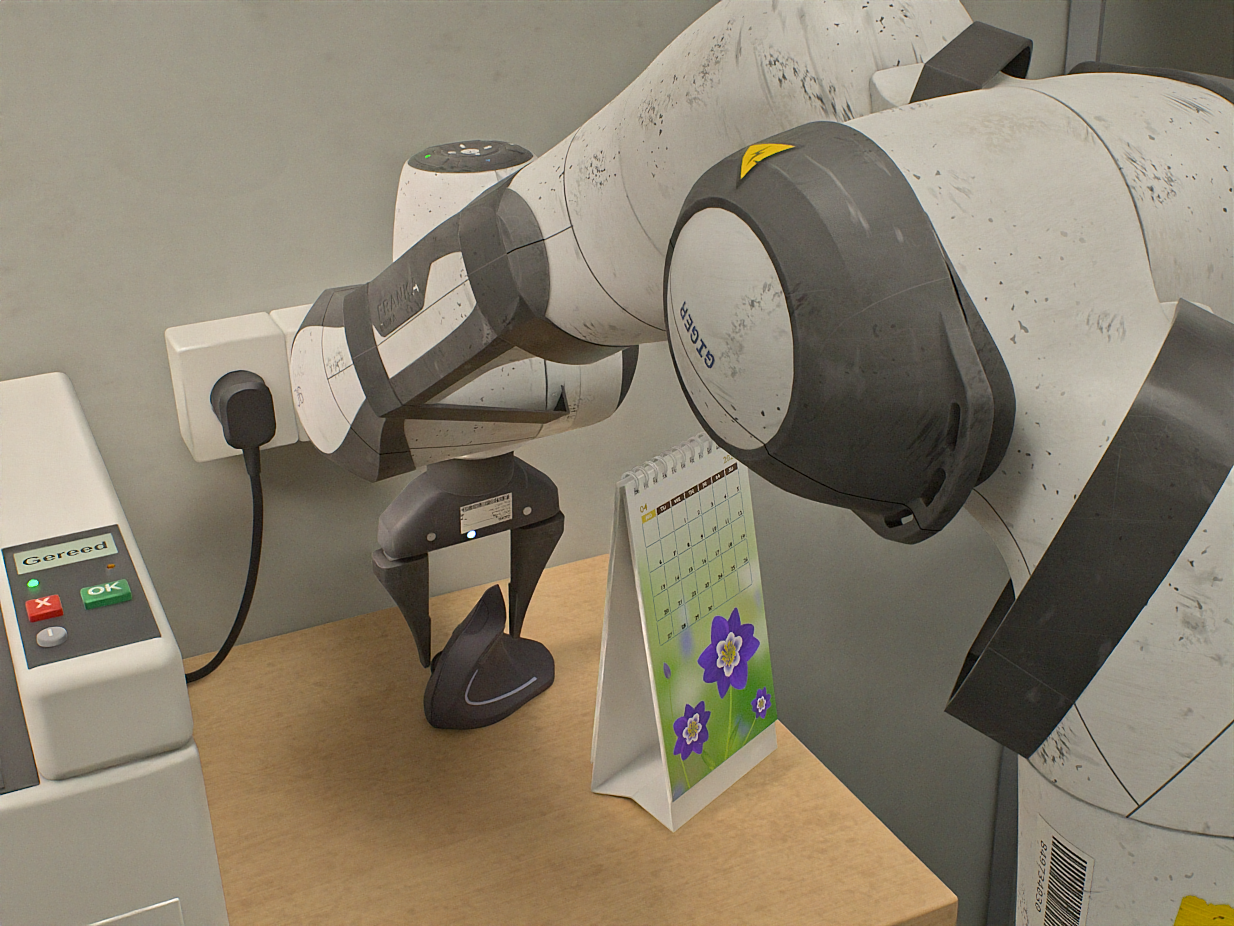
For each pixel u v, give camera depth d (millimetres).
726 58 498
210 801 965
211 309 1036
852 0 481
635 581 902
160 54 961
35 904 653
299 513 1121
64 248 980
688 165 522
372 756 1004
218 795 971
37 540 729
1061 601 383
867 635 1416
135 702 637
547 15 1060
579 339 618
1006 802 1553
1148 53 1302
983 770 1558
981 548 1438
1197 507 364
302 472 1110
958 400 384
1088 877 403
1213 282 426
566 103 1091
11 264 969
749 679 960
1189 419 367
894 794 1514
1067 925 414
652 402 1218
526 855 909
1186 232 419
